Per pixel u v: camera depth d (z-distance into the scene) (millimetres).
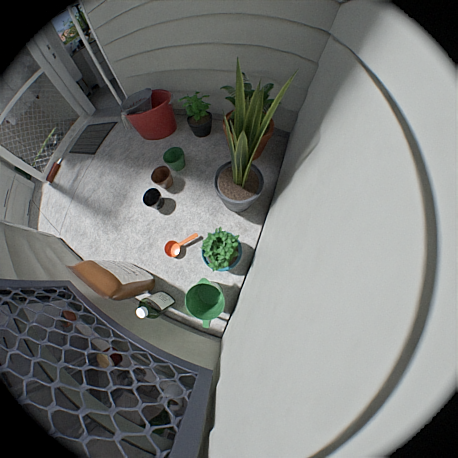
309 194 248
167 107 688
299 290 156
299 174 342
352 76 116
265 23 239
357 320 66
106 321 335
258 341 212
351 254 98
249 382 143
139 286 544
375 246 75
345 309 81
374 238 78
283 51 358
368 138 98
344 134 146
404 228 54
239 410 113
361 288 75
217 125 907
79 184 838
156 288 700
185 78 620
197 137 885
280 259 284
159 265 725
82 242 744
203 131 823
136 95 671
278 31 264
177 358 341
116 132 934
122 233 758
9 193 459
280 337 144
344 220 120
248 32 300
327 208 158
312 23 171
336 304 92
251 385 134
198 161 844
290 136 775
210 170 830
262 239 627
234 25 273
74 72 486
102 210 788
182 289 702
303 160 339
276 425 55
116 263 577
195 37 347
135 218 775
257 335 228
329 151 184
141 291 563
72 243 742
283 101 631
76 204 803
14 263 187
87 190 823
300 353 100
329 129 195
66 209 797
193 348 488
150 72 566
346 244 108
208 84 646
